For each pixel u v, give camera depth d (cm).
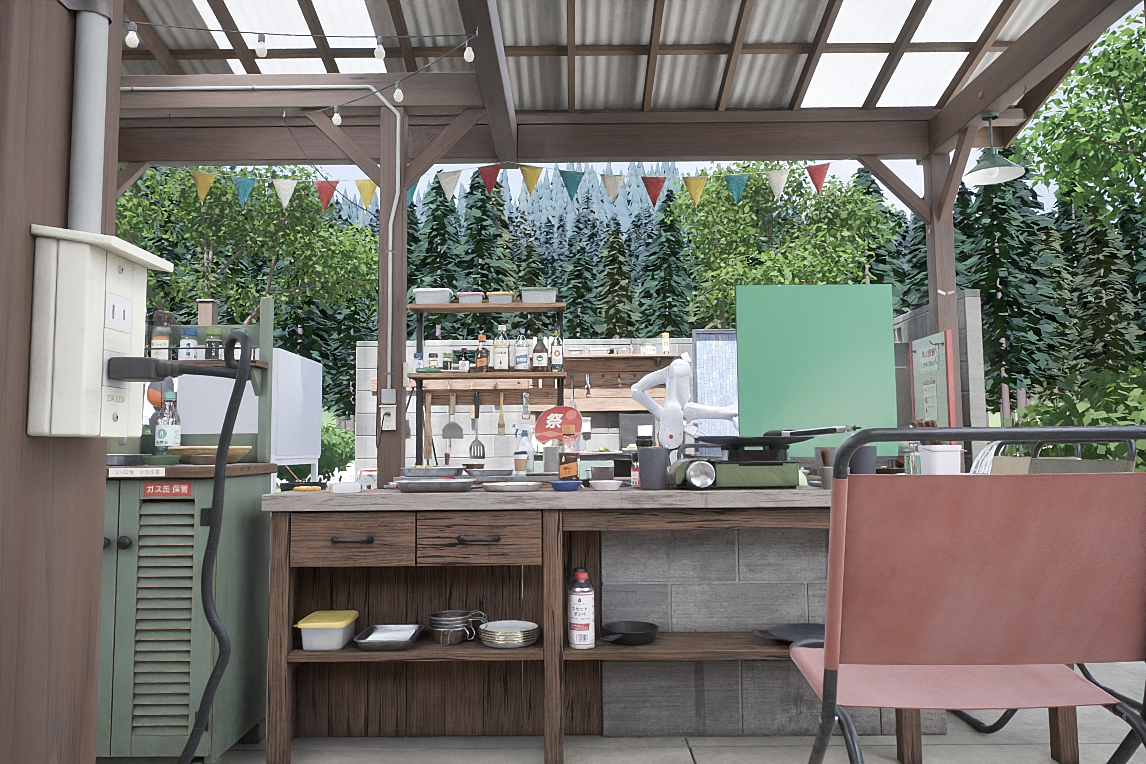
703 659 246.8
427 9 452.7
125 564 213.1
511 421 732.8
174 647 211.6
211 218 1934.2
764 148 512.7
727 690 245.6
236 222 1972.7
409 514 227.0
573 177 517.4
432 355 405.0
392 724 246.3
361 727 246.3
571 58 469.4
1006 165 433.4
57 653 52.6
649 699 245.5
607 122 514.0
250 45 476.6
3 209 48.4
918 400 526.1
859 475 130.6
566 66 497.5
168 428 245.4
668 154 512.5
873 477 130.6
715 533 249.4
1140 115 1551.5
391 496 225.9
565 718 246.3
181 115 444.1
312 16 439.7
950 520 130.9
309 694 247.1
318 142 513.8
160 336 249.4
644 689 245.7
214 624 49.8
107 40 55.6
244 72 500.2
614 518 227.7
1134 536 132.0
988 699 144.7
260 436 252.6
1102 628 134.5
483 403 412.7
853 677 153.5
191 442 254.3
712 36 473.6
